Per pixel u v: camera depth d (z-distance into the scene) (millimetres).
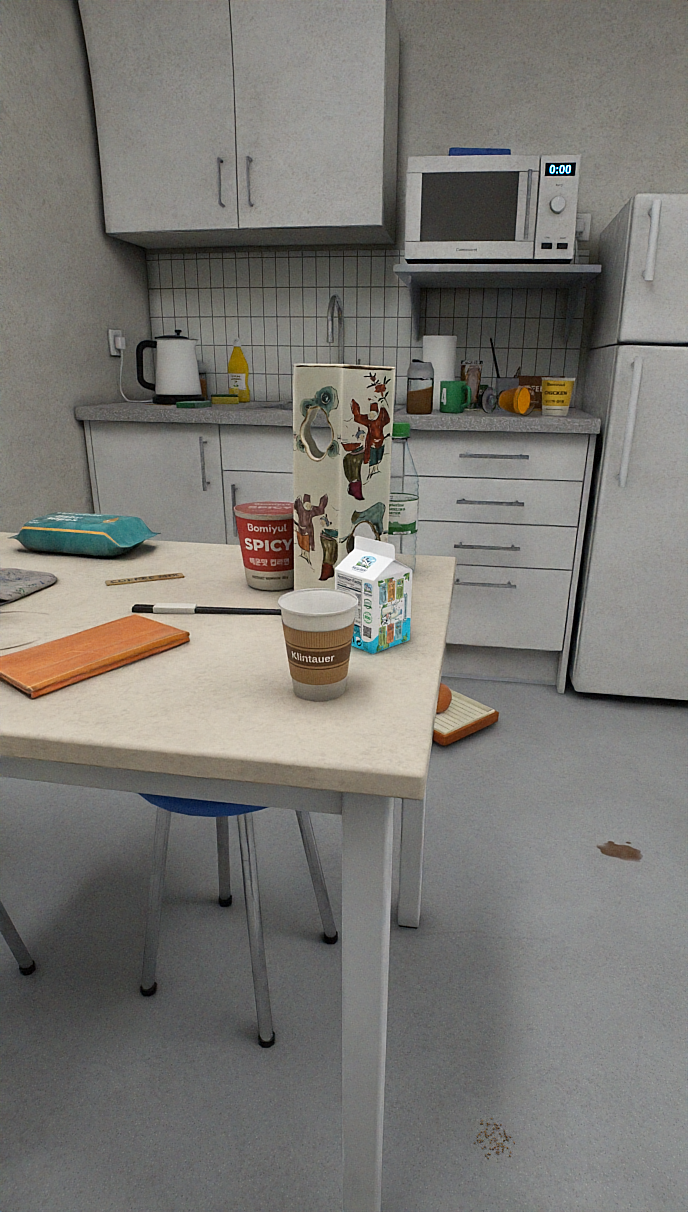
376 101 1975
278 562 908
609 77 2132
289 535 900
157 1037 1072
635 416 1832
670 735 2011
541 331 2408
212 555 1096
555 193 1911
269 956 1234
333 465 768
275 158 2069
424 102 2232
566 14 2101
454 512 2117
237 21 1963
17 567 1014
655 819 1630
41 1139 925
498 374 2266
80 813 1622
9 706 602
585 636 2115
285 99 2009
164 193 2151
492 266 1990
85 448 2240
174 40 2004
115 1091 985
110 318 2329
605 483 1954
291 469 2152
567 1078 1016
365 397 754
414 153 2289
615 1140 931
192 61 2013
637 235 1734
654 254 1692
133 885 1399
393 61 2081
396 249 2400
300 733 564
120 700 616
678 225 1711
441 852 1509
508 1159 906
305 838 1166
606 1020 1112
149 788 605
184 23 1987
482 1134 937
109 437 2212
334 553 797
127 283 2419
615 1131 942
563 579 2134
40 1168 895
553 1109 971
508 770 1823
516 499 2074
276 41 1963
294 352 2564
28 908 1328
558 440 1999
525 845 1536
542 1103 979
